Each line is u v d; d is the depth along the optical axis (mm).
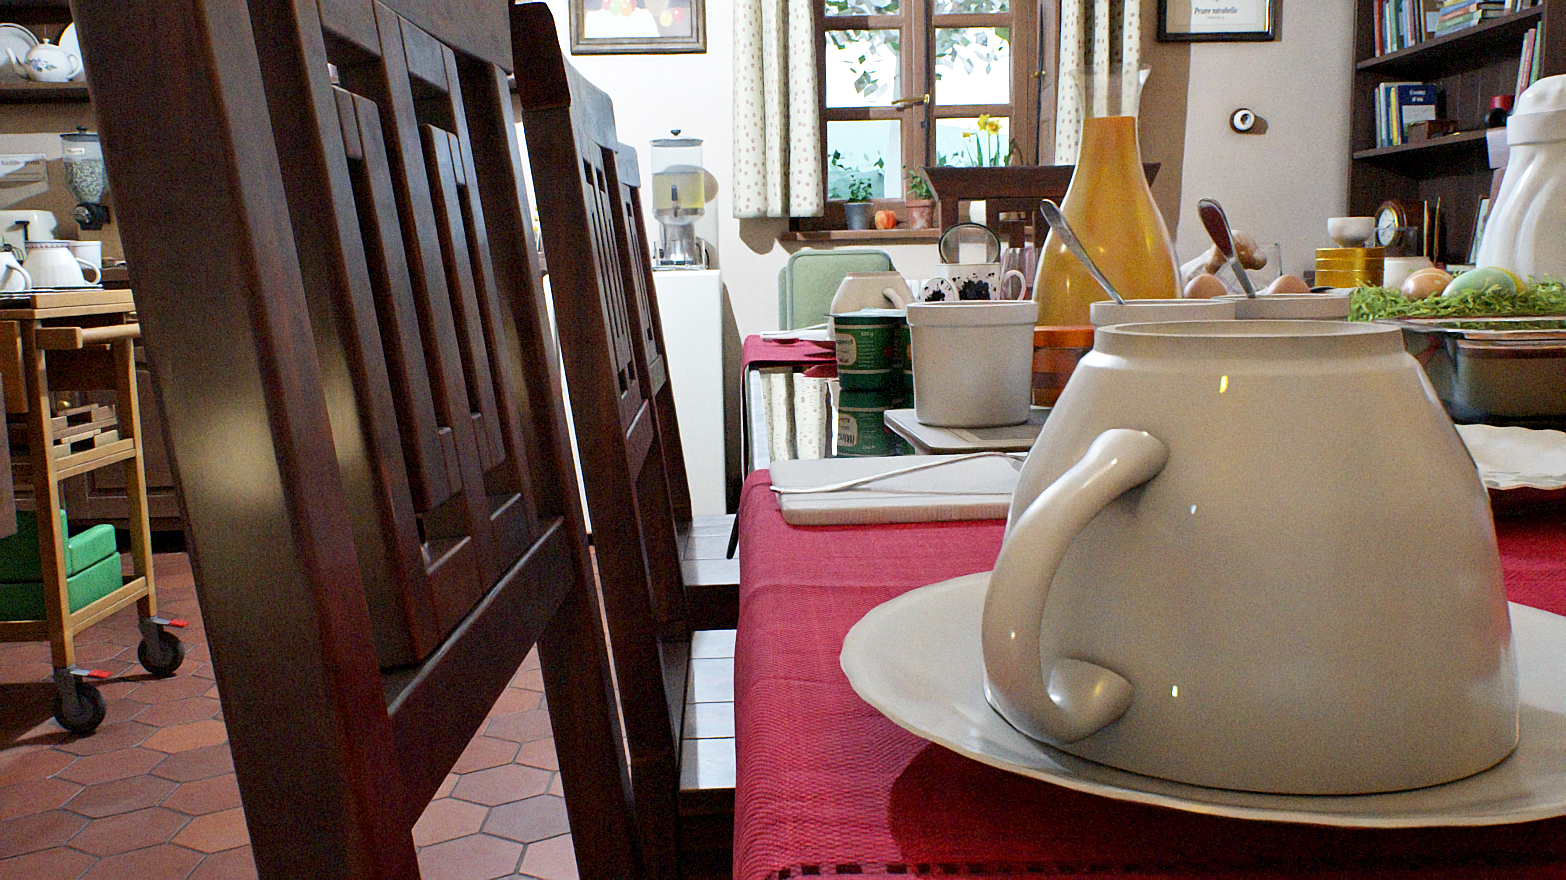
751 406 1126
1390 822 216
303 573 361
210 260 350
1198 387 268
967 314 842
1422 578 255
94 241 3923
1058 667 272
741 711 368
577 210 948
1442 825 215
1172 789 254
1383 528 253
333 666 366
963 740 262
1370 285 1726
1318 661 251
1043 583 246
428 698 456
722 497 4007
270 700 365
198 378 354
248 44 370
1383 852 251
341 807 369
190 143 346
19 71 4174
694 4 4340
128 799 2169
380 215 495
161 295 351
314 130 440
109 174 348
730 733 1122
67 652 2460
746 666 394
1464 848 252
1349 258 1724
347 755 368
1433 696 254
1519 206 1310
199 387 354
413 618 463
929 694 305
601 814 774
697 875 1028
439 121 639
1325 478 255
